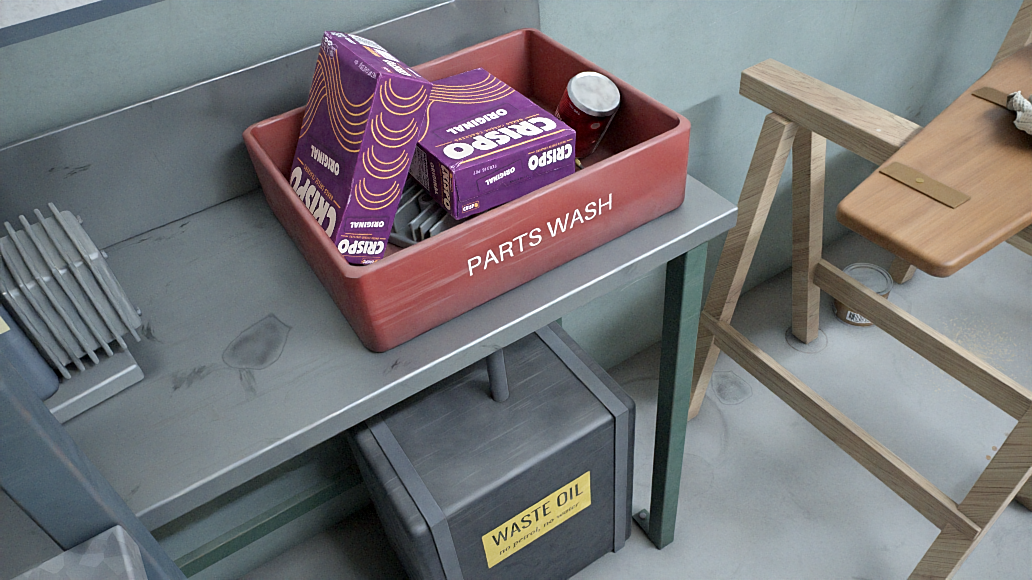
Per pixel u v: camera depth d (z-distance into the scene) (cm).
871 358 173.6
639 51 127.3
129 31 84.4
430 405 120.6
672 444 121.2
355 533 152.2
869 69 167.1
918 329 143.1
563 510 123.9
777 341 179.6
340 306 80.1
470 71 97.3
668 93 136.8
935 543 120.5
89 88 85.4
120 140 88.1
